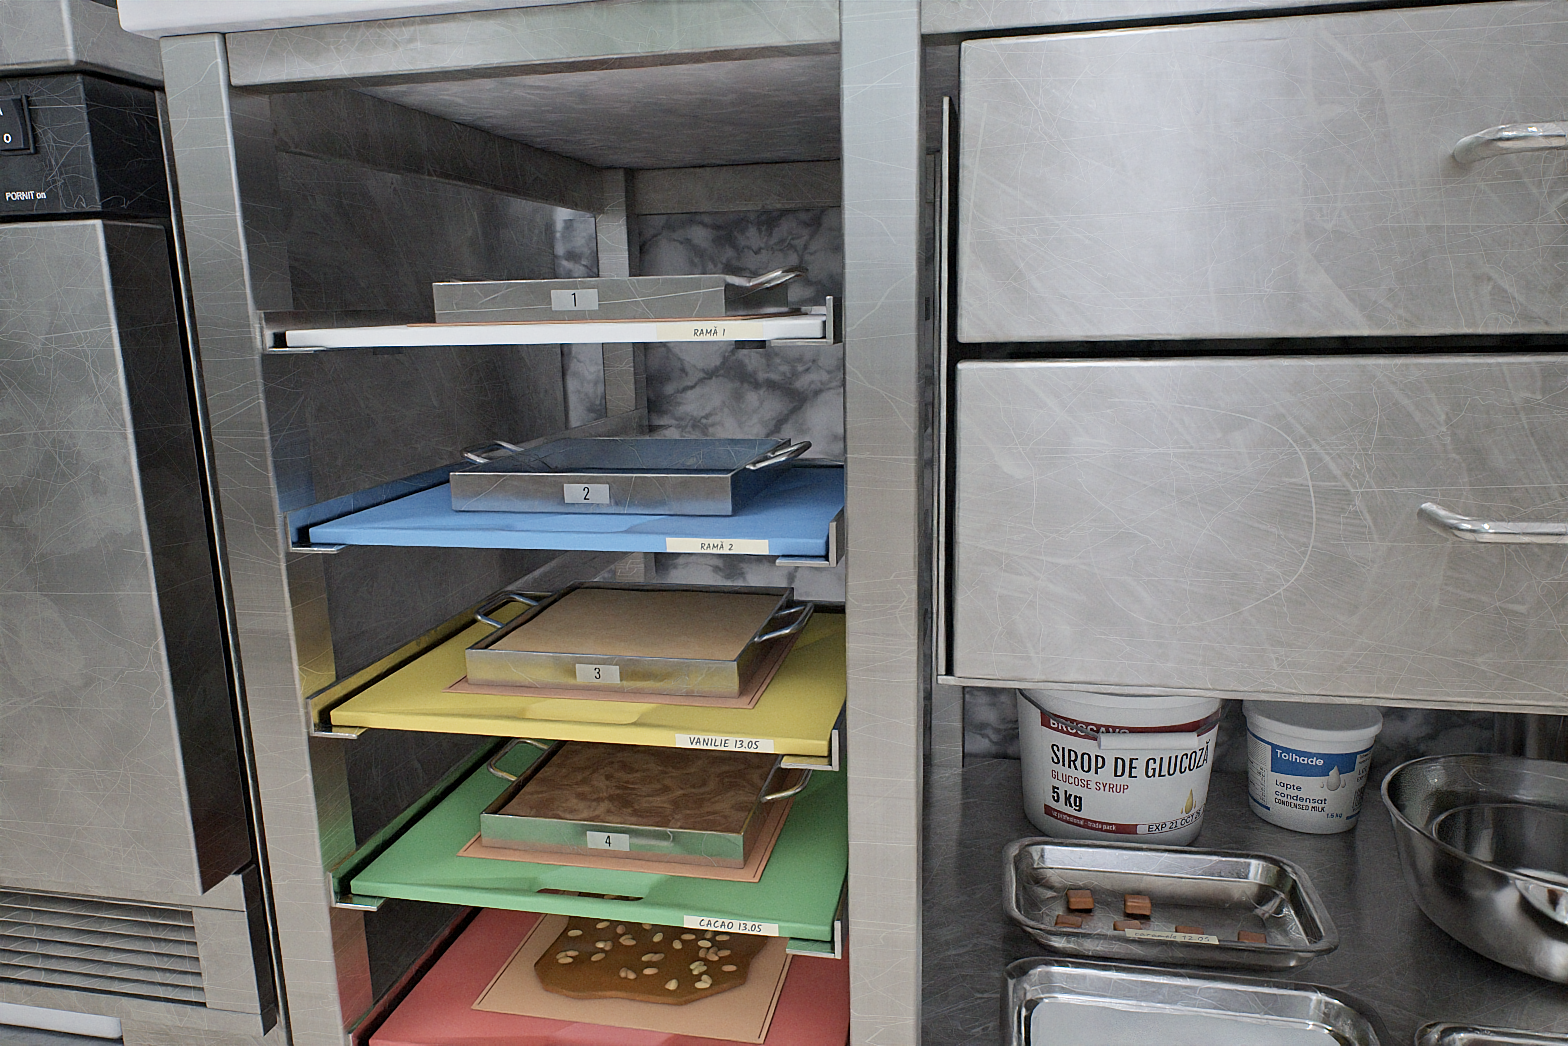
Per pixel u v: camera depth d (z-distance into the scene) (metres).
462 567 1.115
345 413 0.914
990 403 0.556
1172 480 0.545
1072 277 0.534
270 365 0.648
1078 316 0.538
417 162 0.850
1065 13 0.514
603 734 0.661
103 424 0.697
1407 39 0.484
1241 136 0.506
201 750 0.761
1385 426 0.520
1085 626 0.570
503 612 0.918
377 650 0.968
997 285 0.543
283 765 0.696
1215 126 0.507
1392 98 0.490
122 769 0.754
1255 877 0.994
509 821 0.755
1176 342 1.215
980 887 1.030
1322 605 0.543
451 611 1.095
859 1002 0.645
